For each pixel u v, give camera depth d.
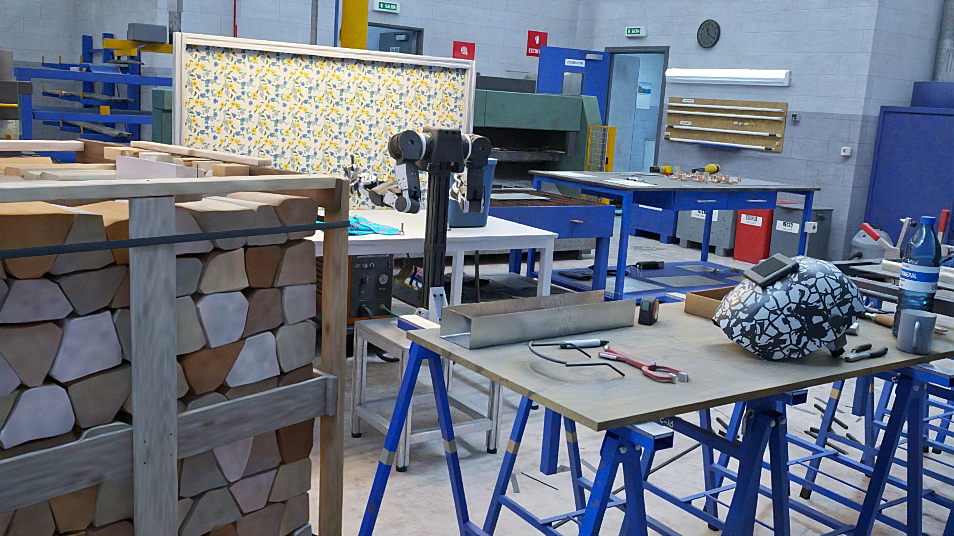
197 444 1.939
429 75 4.322
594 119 8.248
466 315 2.069
